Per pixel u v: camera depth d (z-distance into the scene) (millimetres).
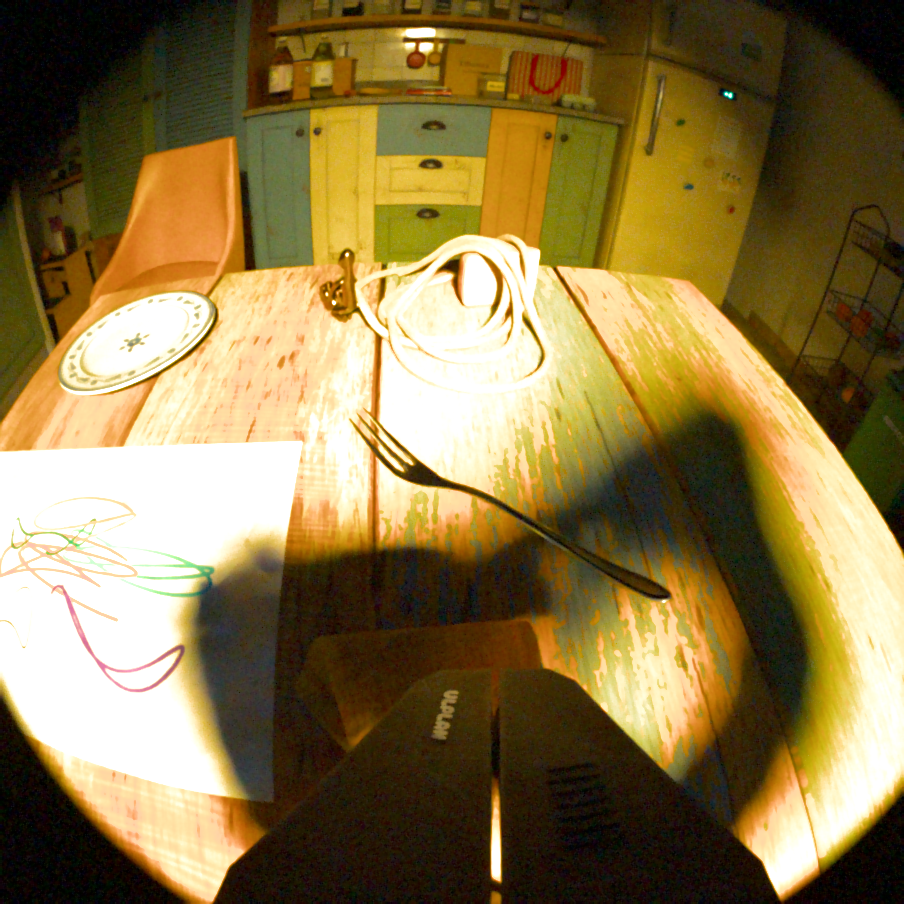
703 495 289
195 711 162
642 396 360
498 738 86
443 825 52
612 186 1963
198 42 1193
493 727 94
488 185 1892
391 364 359
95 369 320
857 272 1527
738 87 1468
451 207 1943
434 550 245
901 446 1116
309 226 1888
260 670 184
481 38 1780
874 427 1240
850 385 1674
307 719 172
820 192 1628
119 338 357
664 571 246
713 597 234
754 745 171
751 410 365
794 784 151
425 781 61
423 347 363
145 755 139
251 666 185
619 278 530
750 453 324
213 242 1230
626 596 233
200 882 102
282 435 294
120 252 1086
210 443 282
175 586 206
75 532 214
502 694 84
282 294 434
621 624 221
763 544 262
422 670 182
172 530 230
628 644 213
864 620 219
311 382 335
